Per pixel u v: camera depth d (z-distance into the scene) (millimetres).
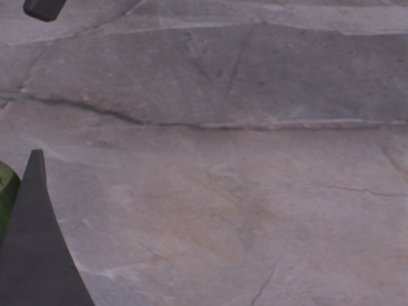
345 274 541
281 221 564
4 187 359
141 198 585
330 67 618
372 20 633
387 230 552
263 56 629
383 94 601
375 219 557
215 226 568
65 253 301
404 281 534
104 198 588
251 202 573
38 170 358
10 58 657
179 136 605
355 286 536
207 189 582
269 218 566
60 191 595
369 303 530
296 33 636
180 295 547
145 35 652
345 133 590
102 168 600
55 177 601
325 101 604
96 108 625
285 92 612
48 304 275
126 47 648
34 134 620
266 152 590
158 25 655
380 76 609
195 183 585
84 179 597
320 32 634
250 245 558
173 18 656
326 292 537
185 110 615
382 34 626
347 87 608
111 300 551
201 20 652
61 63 648
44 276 289
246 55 632
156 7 664
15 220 323
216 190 581
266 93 613
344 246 550
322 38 631
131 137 609
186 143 601
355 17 636
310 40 631
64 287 283
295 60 624
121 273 560
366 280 537
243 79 622
